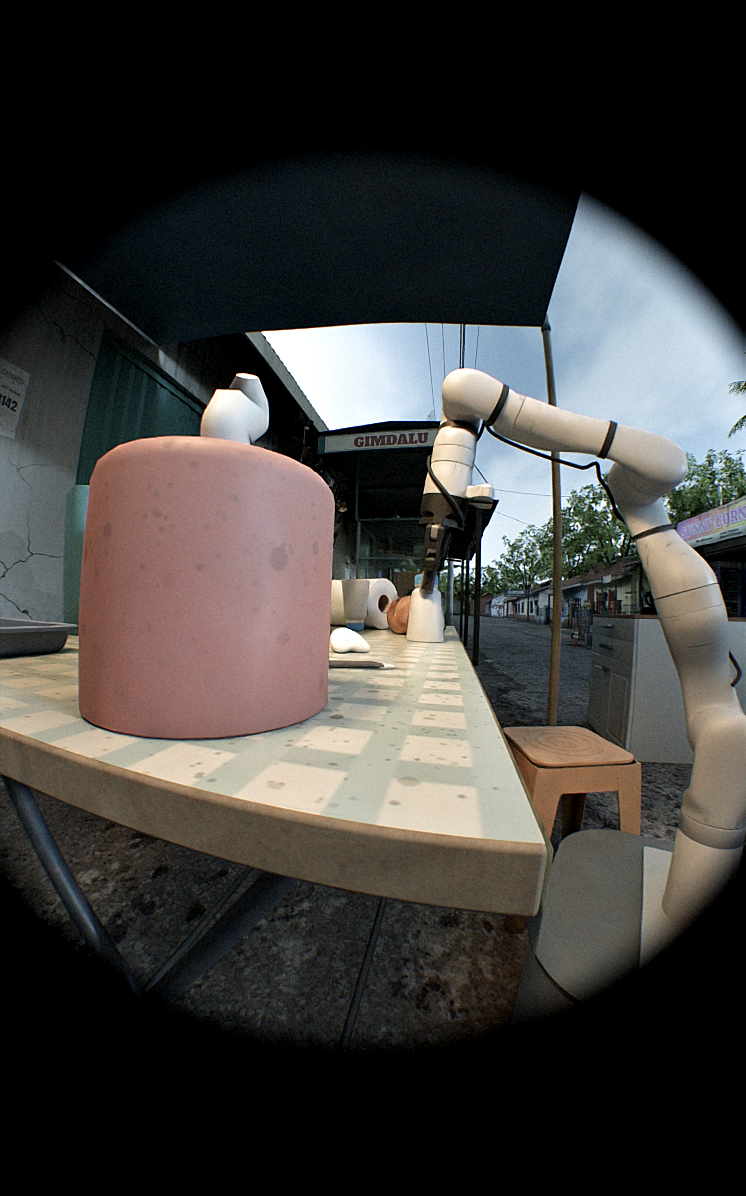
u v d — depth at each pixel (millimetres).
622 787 754
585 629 10227
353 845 77
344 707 176
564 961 383
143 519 120
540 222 995
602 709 2136
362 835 77
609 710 2009
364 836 77
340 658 350
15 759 106
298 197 987
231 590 126
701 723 435
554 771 762
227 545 126
